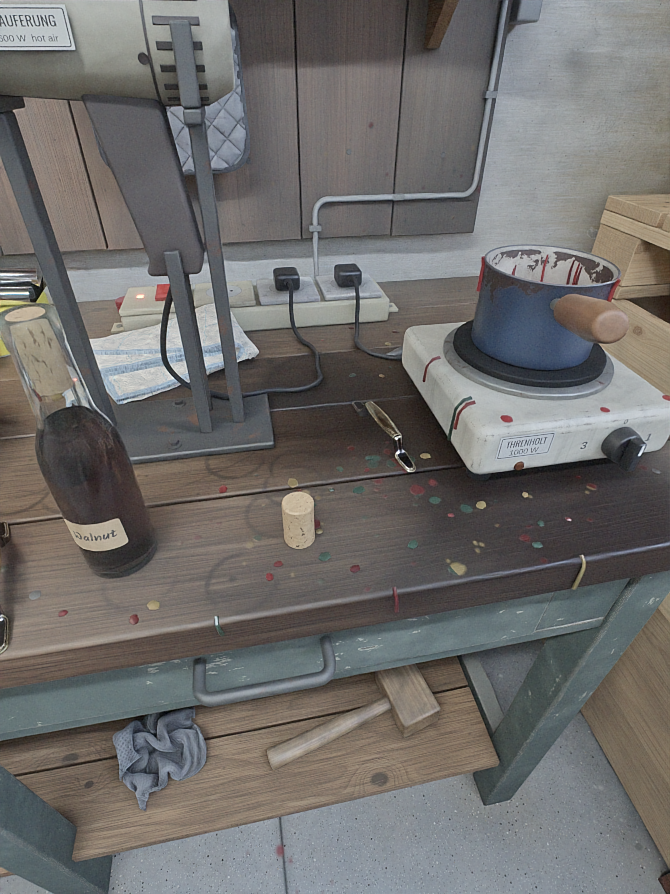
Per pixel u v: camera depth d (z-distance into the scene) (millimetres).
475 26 619
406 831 900
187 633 318
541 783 962
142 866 855
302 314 667
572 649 586
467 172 730
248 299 649
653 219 708
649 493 417
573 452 412
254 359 607
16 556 359
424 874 850
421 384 500
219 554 362
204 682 390
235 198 691
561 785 959
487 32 626
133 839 731
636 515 396
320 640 419
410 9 596
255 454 457
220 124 597
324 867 857
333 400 532
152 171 333
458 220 773
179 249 367
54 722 423
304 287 686
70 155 622
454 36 622
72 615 320
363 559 359
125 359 548
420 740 846
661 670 797
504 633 484
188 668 410
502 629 478
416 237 816
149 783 764
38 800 642
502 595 367
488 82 662
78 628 313
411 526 386
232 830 899
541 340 408
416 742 843
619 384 436
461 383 435
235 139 610
